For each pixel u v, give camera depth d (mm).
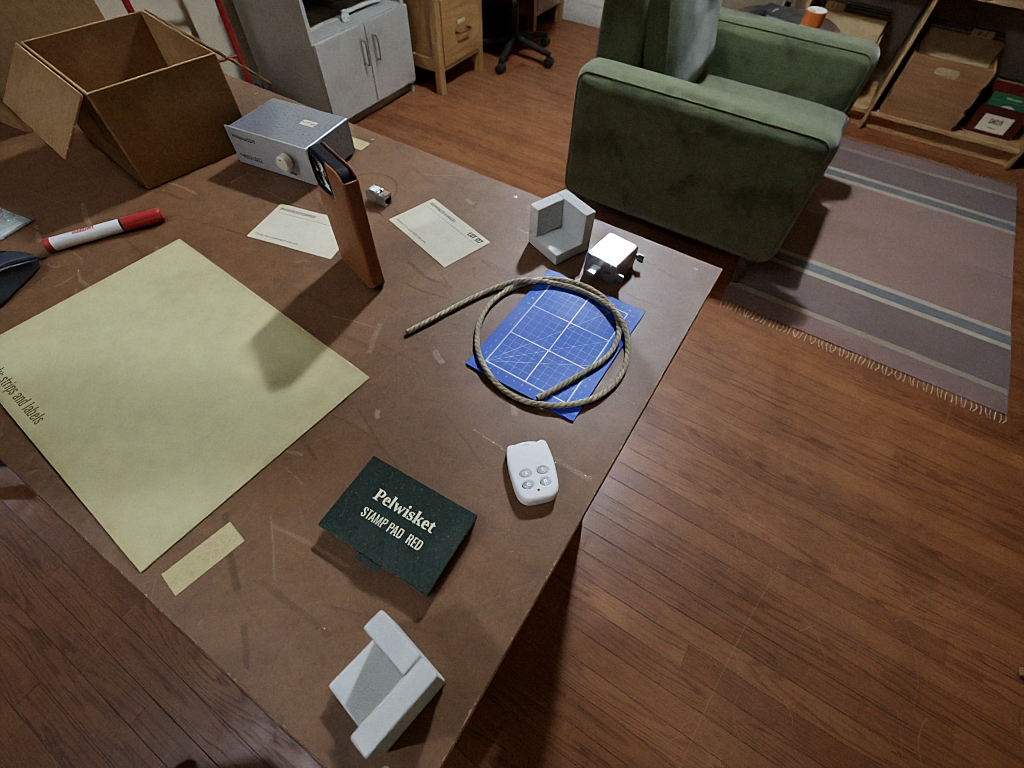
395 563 387
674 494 1353
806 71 1807
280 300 572
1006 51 2376
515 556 407
